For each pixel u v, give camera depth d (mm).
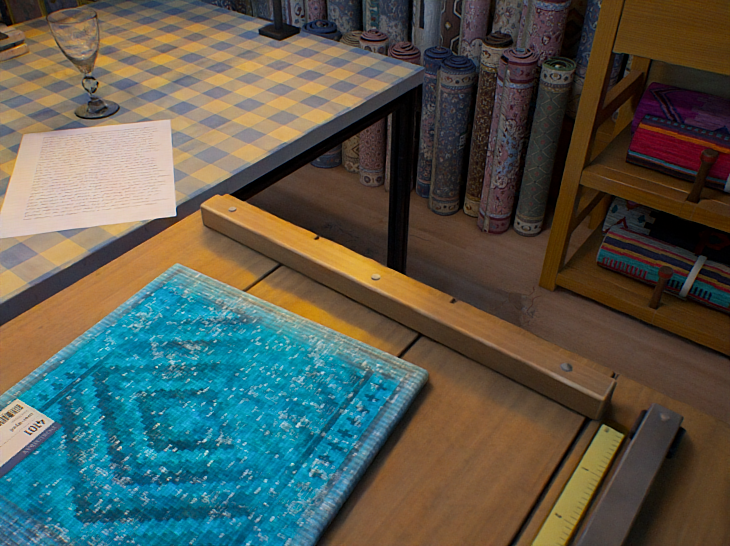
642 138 1621
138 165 953
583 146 1633
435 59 2033
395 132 1300
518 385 594
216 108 1098
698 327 1707
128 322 636
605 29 1463
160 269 721
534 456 537
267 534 470
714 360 1714
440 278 1966
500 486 515
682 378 1666
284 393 568
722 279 1697
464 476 522
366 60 1258
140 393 568
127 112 1085
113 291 692
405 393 568
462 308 673
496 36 1855
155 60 1254
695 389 1639
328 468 511
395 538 482
